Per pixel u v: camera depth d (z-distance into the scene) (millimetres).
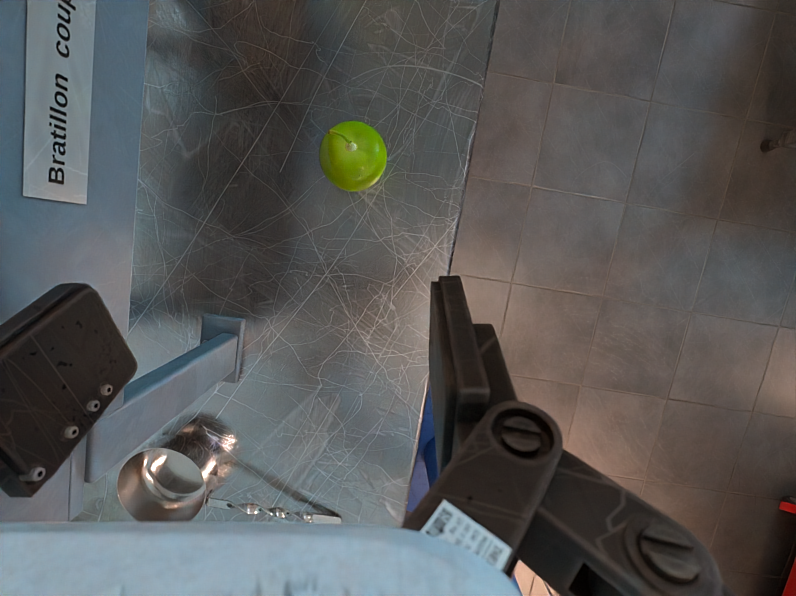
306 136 300
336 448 339
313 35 290
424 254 315
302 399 332
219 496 344
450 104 299
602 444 1294
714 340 1247
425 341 326
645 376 1261
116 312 162
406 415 336
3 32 101
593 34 1105
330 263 315
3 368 75
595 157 1156
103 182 144
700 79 1128
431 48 292
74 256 136
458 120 300
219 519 347
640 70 1122
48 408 84
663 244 1198
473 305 1217
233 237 311
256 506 324
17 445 77
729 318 1237
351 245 313
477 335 86
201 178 304
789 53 1122
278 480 343
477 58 294
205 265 314
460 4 288
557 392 1264
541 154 1152
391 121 300
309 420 335
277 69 293
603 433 1288
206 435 335
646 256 1203
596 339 1240
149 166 302
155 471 339
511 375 1253
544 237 1189
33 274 121
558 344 1240
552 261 1200
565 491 56
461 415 65
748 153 1162
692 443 1299
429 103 298
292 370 328
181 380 229
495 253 1194
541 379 1257
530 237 1188
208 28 288
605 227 1187
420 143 302
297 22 288
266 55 291
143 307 318
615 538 50
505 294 1213
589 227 1187
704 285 1220
